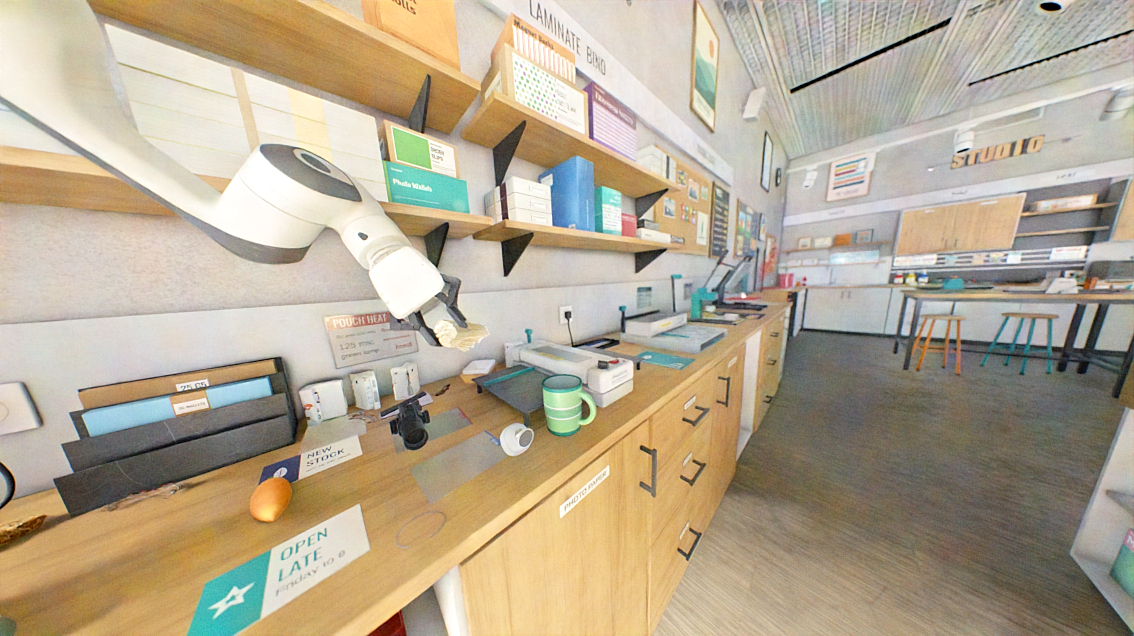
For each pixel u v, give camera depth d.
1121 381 2.122
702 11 1.947
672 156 1.843
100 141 0.272
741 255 3.380
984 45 2.668
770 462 1.615
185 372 0.510
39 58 0.234
